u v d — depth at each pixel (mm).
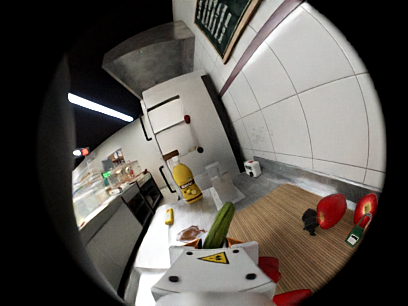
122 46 396
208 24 287
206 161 730
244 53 290
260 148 534
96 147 3131
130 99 2129
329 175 166
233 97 567
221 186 388
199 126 704
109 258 365
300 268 54
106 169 3450
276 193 318
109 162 3839
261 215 262
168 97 653
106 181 1748
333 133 138
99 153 3224
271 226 206
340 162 128
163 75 1334
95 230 486
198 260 55
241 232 234
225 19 195
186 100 676
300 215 180
